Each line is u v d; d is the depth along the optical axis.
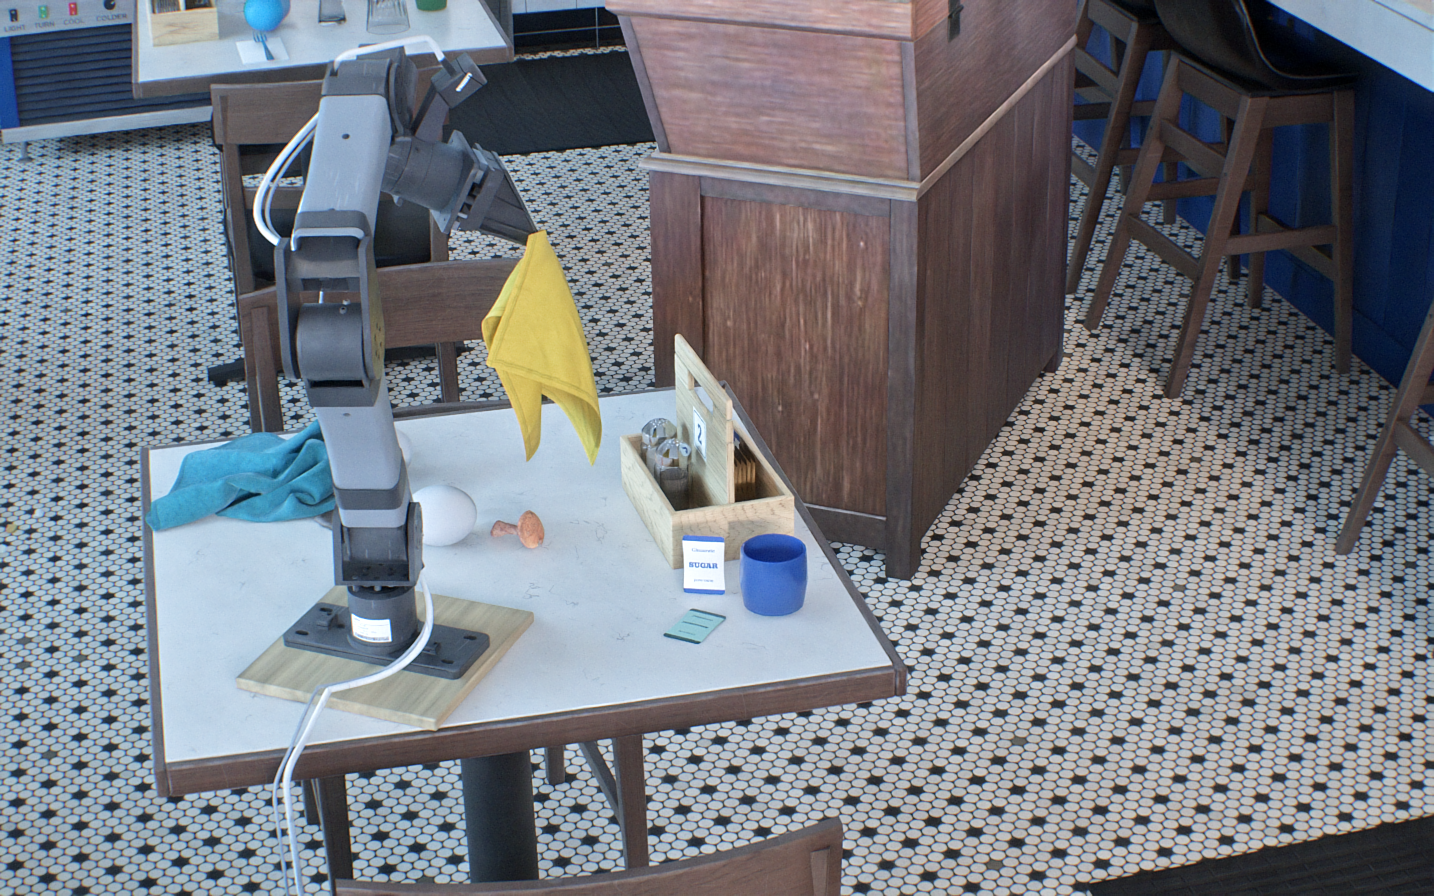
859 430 3.768
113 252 5.377
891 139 3.526
